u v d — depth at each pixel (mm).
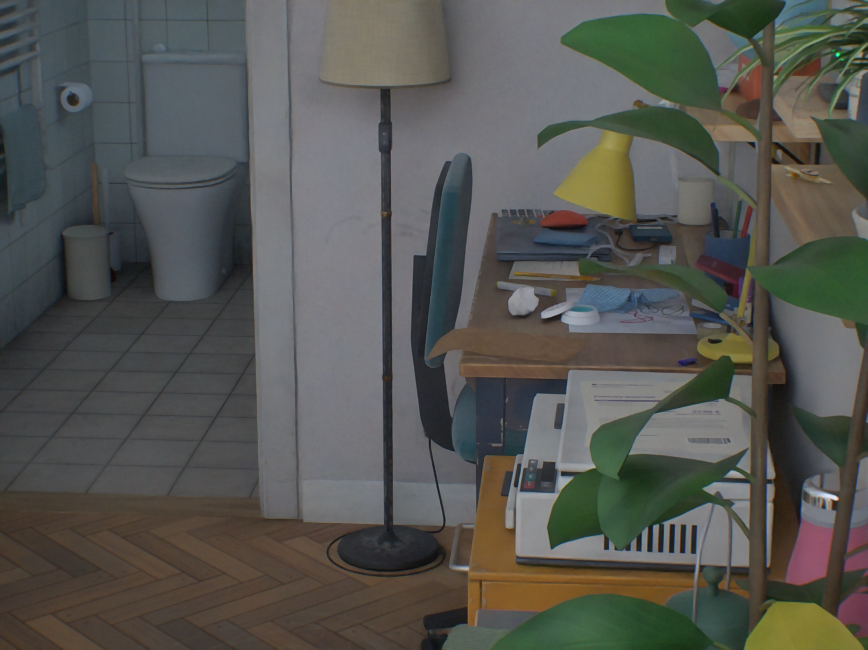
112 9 6270
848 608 1386
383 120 3596
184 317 5757
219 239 6013
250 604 3593
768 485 2216
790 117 1651
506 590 2268
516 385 2730
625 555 2260
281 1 3715
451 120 3771
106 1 6264
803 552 1397
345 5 3456
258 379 3958
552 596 2265
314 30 3742
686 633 947
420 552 3802
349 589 3665
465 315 3884
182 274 5929
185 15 6255
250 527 3998
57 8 5909
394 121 3781
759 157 864
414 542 3850
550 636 961
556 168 3780
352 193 3831
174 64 6121
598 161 2565
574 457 2261
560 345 2783
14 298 5508
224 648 3397
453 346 2762
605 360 2707
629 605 964
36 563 3799
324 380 3951
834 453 965
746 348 2694
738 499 2232
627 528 836
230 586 3681
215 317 5757
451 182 3022
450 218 2994
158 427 4672
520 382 2728
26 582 3701
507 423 2748
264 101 3775
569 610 969
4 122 5101
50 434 4617
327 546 3890
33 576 3732
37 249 5738
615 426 843
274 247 3860
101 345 5436
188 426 4680
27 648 3398
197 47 6283
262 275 3880
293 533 3963
